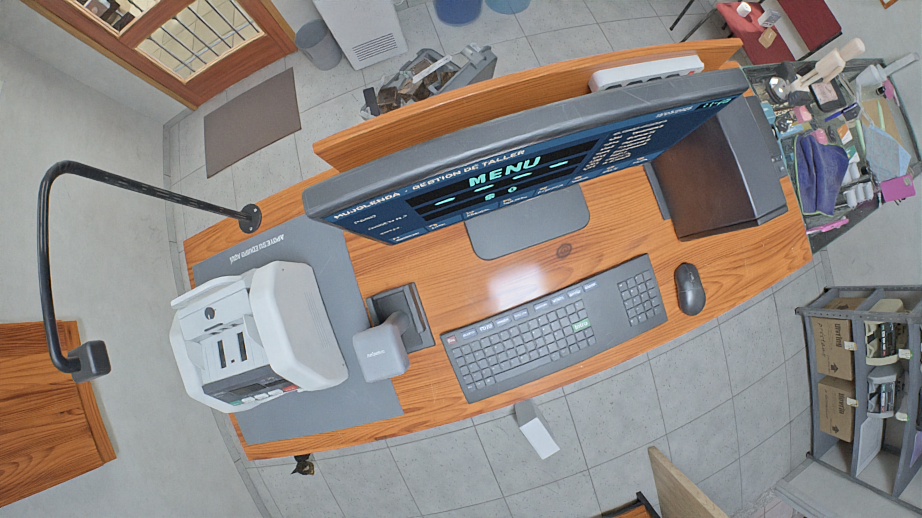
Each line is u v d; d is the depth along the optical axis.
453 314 0.696
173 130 1.721
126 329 1.109
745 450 1.565
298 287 0.598
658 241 0.707
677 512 1.271
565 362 0.675
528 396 0.683
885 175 0.689
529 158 0.365
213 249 0.706
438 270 0.703
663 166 0.663
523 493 1.562
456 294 0.699
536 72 0.559
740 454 1.563
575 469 1.572
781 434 1.567
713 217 0.552
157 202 1.542
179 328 0.496
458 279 0.701
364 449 1.579
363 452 1.580
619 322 0.679
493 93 0.573
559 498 1.558
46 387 0.515
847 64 0.773
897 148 0.638
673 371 1.611
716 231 0.555
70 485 0.468
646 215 0.712
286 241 0.703
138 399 1.037
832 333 1.346
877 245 1.172
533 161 0.379
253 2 1.242
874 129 0.716
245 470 1.545
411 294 0.651
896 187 0.651
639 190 0.716
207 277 0.696
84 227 0.953
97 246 1.026
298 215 0.711
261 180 1.688
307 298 0.618
